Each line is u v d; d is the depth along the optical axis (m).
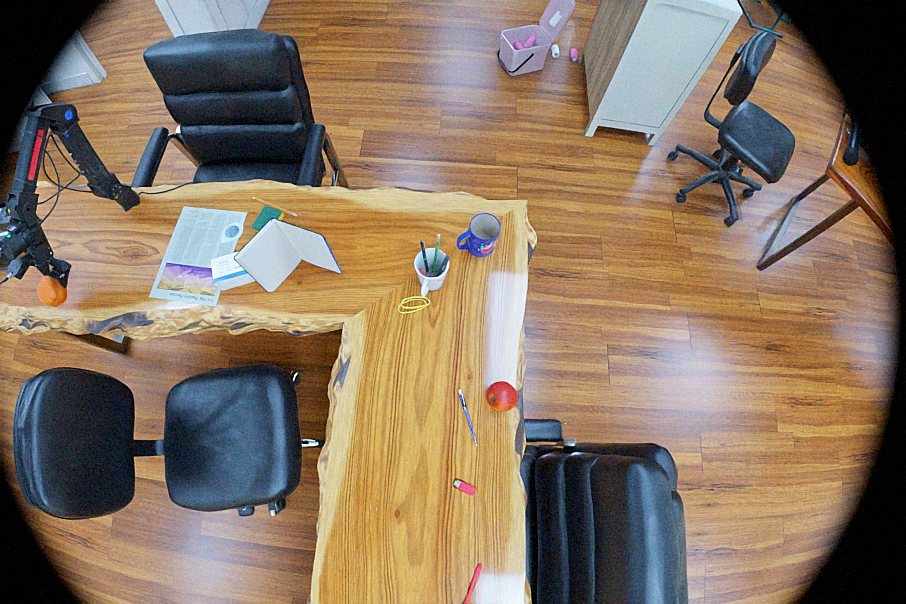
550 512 1.013
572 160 2.155
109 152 2.151
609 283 1.925
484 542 0.883
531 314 1.868
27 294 1.053
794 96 2.429
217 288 1.066
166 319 1.046
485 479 0.927
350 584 0.849
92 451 0.941
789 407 1.740
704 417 1.725
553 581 0.957
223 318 1.047
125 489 1.016
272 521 1.566
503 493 0.917
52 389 0.870
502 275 1.093
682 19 1.484
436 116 2.236
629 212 2.056
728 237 2.026
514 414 0.976
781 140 1.684
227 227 1.120
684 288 1.925
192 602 1.449
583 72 2.383
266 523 1.563
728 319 1.877
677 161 2.177
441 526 0.893
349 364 1.008
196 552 1.514
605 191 2.095
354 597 0.840
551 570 0.972
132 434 1.112
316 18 2.517
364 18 2.516
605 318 1.867
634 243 1.998
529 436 1.033
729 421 1.719
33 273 1.075
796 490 1.615
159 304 1.050
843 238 2.056
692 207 2.079
